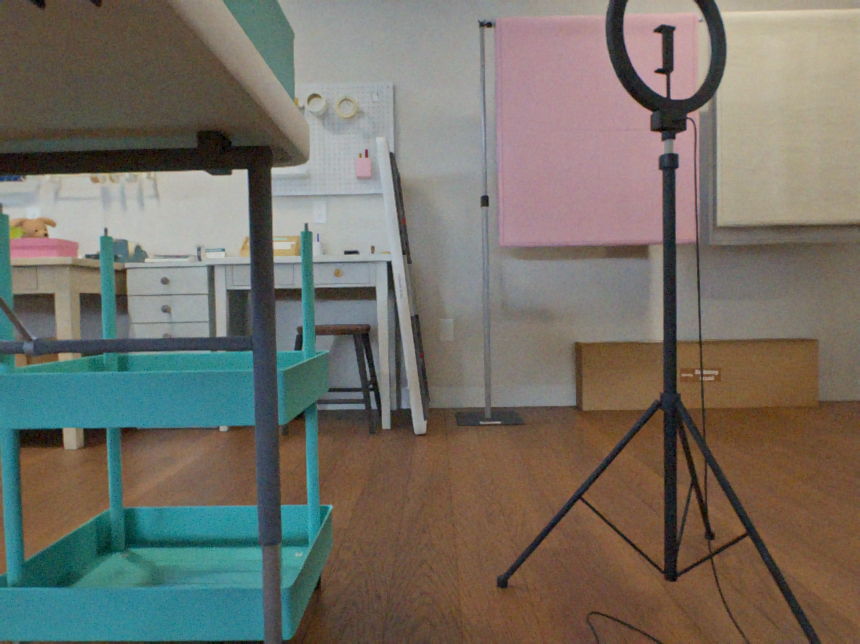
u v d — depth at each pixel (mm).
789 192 2478
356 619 939
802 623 762
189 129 576
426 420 2509
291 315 2879
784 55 2462
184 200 2869
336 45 2829
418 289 2863
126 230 2879
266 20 479
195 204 2869
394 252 2220
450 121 2832
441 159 2839
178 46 394
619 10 912
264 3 474
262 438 597
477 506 1456
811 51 2461
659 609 950
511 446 2063
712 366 2701
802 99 2469
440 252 2855
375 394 2638
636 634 880
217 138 581
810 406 2700
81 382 742
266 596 606
